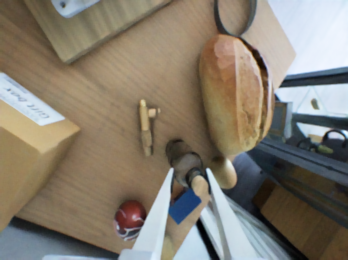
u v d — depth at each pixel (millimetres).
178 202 232
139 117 190
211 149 245
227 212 96
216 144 194
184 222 263
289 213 1189
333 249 914
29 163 106
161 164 226
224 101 155
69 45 153
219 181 213
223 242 84
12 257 173
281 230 1180
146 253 69
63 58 154
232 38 166
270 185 1431
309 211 1092
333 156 696
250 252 70
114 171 208
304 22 1232
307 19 1234
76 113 180
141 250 71
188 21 193
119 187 215
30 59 158
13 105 124
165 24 186
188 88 212
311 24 1256
